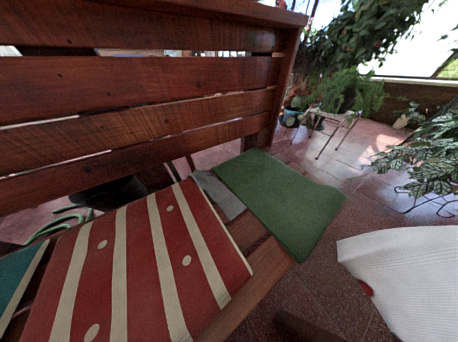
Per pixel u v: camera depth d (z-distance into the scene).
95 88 0.233
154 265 0.240
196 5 0.211
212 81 0.339
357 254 0.123
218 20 0.271
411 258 0.103
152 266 0.239
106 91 0.243
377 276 0.119
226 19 0.273
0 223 0.783
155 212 0.328
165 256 0.252
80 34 0.193
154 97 0.290
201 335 0.203
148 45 0.237
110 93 0.248
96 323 0.193
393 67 1.751
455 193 0.541
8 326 0.213
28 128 0.219
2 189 0.246
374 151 1.337
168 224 0.301
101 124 0.268
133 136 0.315
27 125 0.217
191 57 0.284
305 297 0.520
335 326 0.462
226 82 0.362
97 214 0.820
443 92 1.474
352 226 0.739
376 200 0.873
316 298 0.517
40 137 0.233
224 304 0.214
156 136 0.346
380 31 0.942
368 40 1.078
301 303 0.507
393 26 0.903
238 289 0.229
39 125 0.224
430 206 0.831
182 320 0.191
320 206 0.352
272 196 0.405
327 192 0.382
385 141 1.497
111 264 0.242
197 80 0.318
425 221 0.755
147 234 0.284
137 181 0.818
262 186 0.439
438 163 0.527
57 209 0.826
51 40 0.183
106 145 0.296
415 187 0.534
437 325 0.086
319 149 1.382
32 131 0.224
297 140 1.545
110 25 0.202
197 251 0.261
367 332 0.451
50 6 0.169
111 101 0.256
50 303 0.205
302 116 1.299
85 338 0.182
